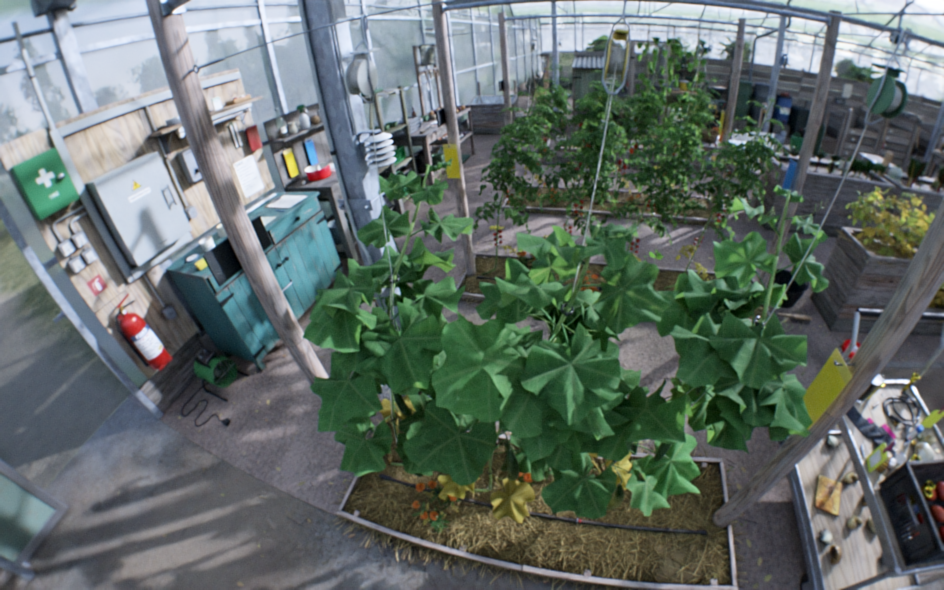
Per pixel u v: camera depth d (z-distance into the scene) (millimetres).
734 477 1494
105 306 1482
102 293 1463
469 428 1009
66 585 846
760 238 710
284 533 1366
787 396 624
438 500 1508
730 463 1561
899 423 967
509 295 607
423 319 833
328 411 874
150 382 1819
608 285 605
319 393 927
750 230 3492
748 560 1152
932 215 1551
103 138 1378
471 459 935
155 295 1804
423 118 5003
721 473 1476
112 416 1815
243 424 1889
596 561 1238
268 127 2615
